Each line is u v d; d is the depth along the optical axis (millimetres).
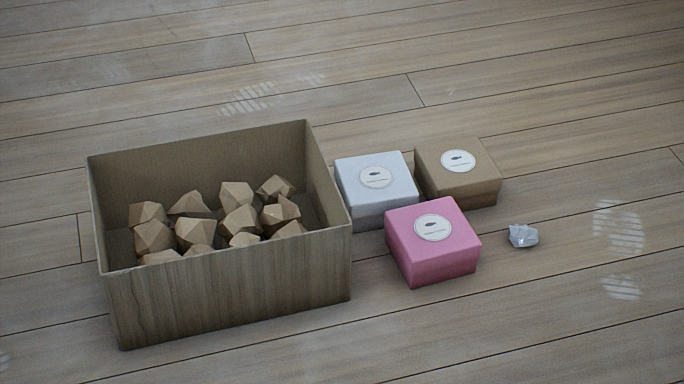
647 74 1873
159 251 1352
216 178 1498
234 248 1255
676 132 1732
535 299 1417
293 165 1530
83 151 1661
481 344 1350
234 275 1290
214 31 1964
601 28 2000
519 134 1720
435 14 2031
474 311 1397
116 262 1453
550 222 1545
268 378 1298
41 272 1441
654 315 1399
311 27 1982
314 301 1381
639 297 1424
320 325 1371
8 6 2025
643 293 1430
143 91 1799
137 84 1816
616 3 2079
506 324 1379
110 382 1289
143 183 1459
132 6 2034
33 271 1442
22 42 1920
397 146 1687
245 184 1457
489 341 1354
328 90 1813
